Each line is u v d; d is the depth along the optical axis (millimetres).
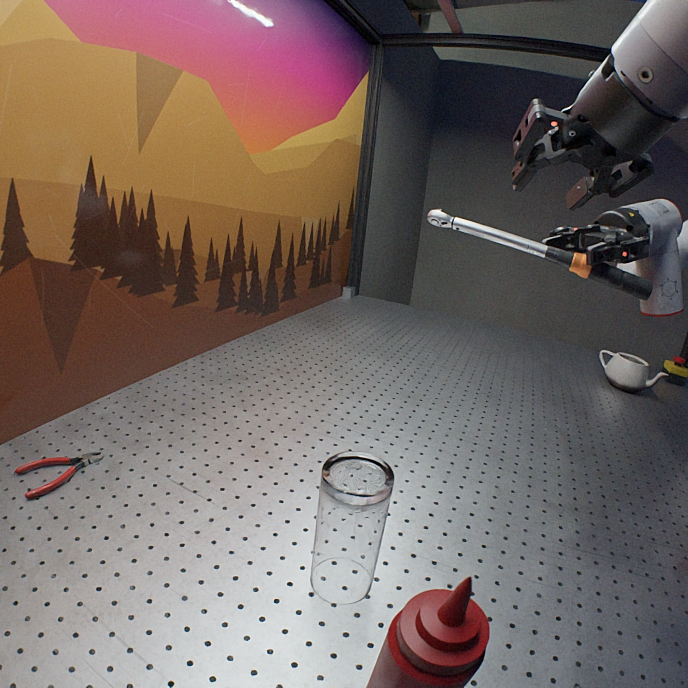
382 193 1789
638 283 389
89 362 604
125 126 537
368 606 342
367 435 637
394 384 826
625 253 391
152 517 414
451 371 920
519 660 281
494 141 2162
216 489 478
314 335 1061
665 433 697
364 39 1128
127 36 468
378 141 1600
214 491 474
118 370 667
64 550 338
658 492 511
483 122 2151
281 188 984
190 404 665
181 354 814
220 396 704
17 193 414
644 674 243
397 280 2332
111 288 613
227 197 816
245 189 861
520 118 2045
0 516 351
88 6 388
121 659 248
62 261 513
